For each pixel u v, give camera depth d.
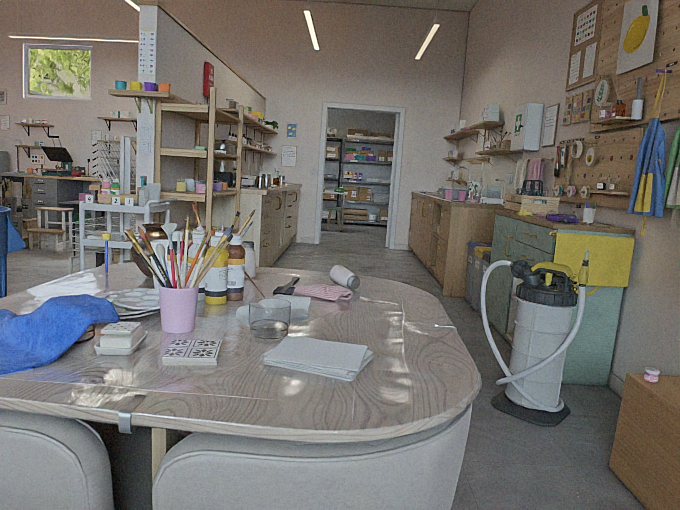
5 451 0.652
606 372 2.735
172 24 3.431
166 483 0.649
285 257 6.205
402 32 7.056
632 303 2.588
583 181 3.167
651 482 1.642
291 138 7.321
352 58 7.127
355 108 7.222
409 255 7.060
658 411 1.643
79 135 7.377
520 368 2.331
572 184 3.325
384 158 10.767
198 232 1.241
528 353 2.291
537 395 2.295
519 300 2.322
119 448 1.025
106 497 0.696
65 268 4.742
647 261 2.481
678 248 2.245
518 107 4.227
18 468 0.655
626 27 2.686
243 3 7.039
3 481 0.662
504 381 2.344
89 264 5.000
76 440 0.666
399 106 7.218
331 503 0.648
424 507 0.728
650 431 1.676
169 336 0.940
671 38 2.317
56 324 0.815
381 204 10.719
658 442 1.627
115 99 7.284
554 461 1.946
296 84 7.200
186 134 3.920
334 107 7.240
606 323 2.692
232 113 4.777
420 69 7.131
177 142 3.730
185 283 1.002
